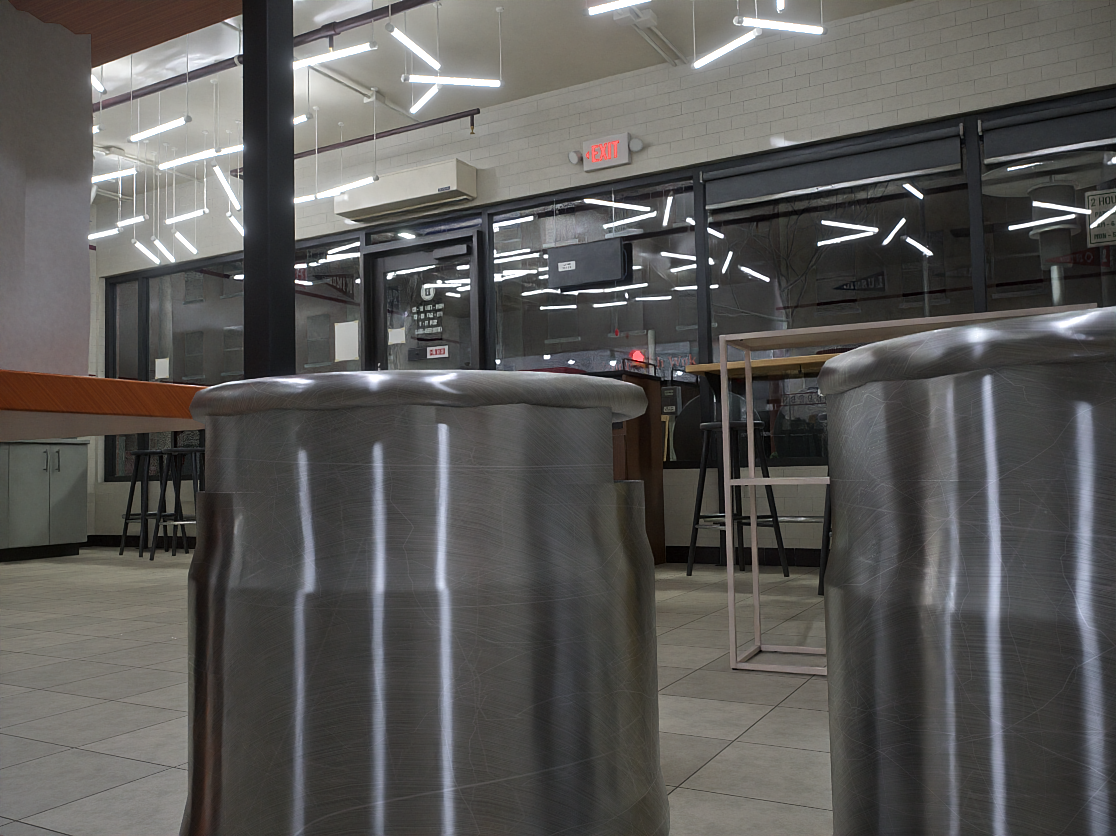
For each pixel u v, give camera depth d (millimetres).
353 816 368
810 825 1434
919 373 305
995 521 283
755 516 2812
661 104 5642
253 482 399
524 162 6102
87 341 718
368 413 382
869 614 323
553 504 399
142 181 7647
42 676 2676
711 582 4512
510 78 5816
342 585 374
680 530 5476
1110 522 262
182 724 2114
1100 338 262
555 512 400
